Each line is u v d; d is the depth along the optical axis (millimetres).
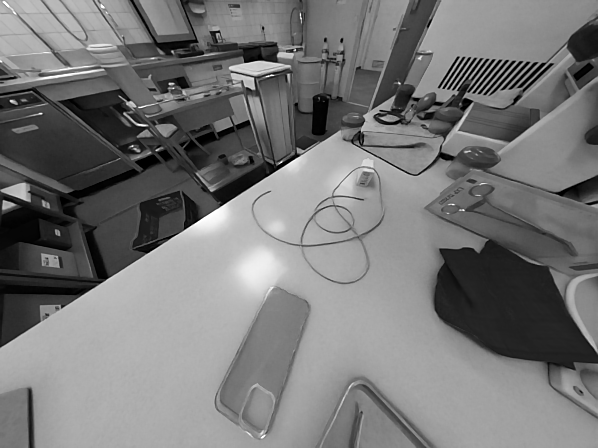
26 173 1291
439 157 418
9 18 1145
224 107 1013
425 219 294
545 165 293
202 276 238
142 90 720
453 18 483
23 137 1180
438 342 185
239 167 1495
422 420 150
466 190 236
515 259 237
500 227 239
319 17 2580
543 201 190
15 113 1107
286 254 257
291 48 2346
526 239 228
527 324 183
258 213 312
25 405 157
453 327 193
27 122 1158
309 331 194
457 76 552
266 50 2173
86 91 1269
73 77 1189
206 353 183
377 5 3973
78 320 206
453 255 232
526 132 286
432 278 229
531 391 160
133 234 1328
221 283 231
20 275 714
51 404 161
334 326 196
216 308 211
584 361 151
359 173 351
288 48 2334
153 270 245
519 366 171
